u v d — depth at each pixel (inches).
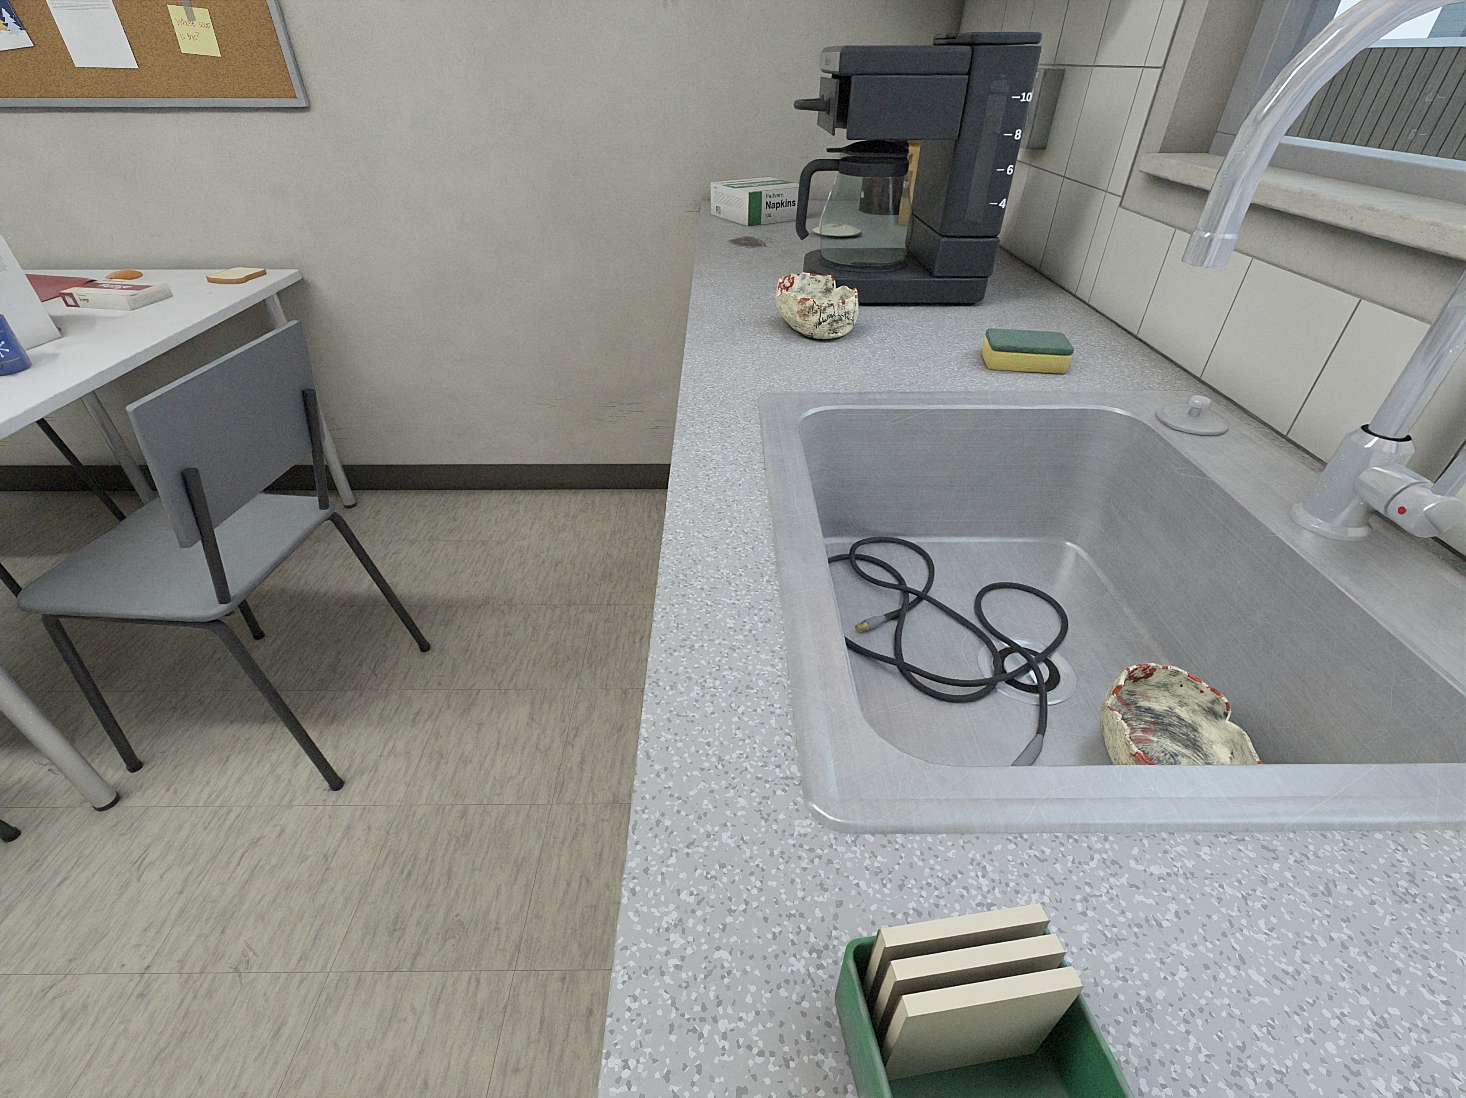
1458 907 12.05
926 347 35.18
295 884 48.19
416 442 87.80
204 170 69.26
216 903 47.10
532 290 76.57
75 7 61.07
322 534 83.39
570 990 42.74
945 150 37.50
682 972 11.19
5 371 49.05
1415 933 11.70
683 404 29.41
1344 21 14.05
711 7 61.83
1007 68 33.78
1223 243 16.32
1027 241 49.06
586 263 74.90
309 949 44.69
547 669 65.08
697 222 72.51
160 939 45.18
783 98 65.99
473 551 80.56
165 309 62.13
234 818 52.35
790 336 36.54
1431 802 13.59
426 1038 40.65
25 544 81.63
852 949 9.84
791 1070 10.11
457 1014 41.67
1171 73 33.62
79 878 48.53
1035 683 25.07
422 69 64.40
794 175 69.94
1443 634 17.61
